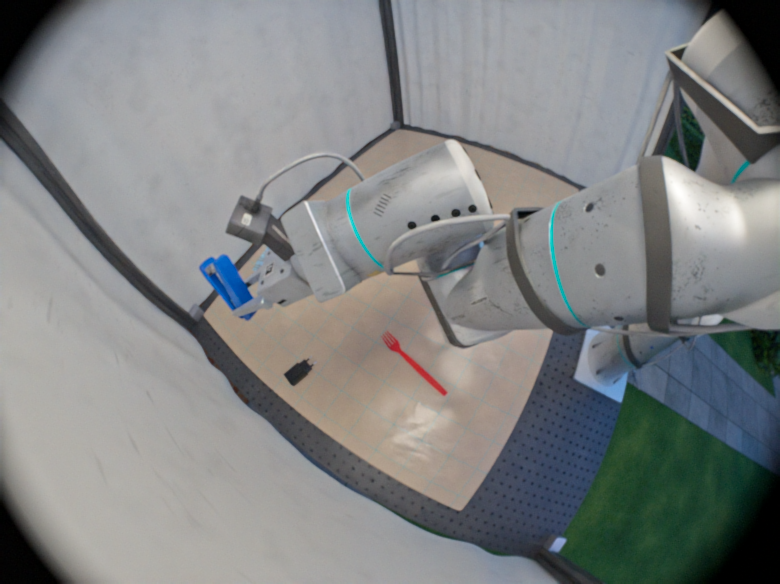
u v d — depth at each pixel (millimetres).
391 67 929
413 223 226
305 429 546
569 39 413
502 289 209
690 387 879
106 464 70
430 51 800
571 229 137
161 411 223
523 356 582
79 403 84
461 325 306
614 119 557
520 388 543
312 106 768
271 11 378
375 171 1007
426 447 504
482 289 234
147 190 439
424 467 480
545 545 298
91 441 71
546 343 588
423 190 213
